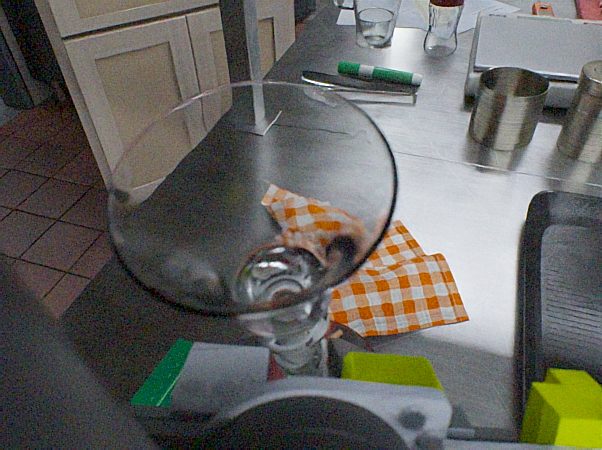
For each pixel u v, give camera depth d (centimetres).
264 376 13.1
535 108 54.0
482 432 13.9
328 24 87.4
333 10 92.4
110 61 128.0
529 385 34.3
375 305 39.1
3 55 219.1
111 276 44.7
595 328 38.5
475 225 48.4
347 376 12.0
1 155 210.3
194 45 136.7
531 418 13.1
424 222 48.9
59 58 122.9
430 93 68.0
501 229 47.9
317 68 74.6
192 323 40.6
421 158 56.8
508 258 45.0
